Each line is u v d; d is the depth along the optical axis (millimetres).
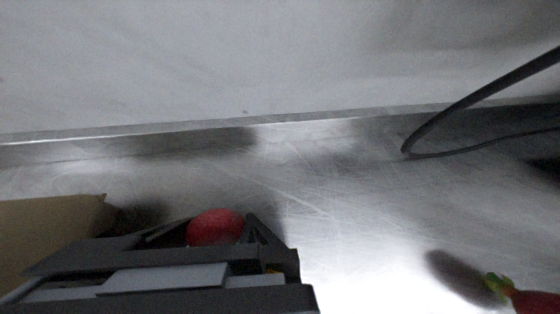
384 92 126
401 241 113
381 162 157
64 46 67
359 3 64
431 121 89
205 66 84
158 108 114
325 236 115
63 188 138
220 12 62
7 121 110
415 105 144
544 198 133
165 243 79
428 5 67
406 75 109
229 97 111
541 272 102
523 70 55
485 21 77
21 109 100
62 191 136
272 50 80
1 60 70
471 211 126
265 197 133
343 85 112
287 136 157
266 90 108
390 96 133
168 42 70
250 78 96
